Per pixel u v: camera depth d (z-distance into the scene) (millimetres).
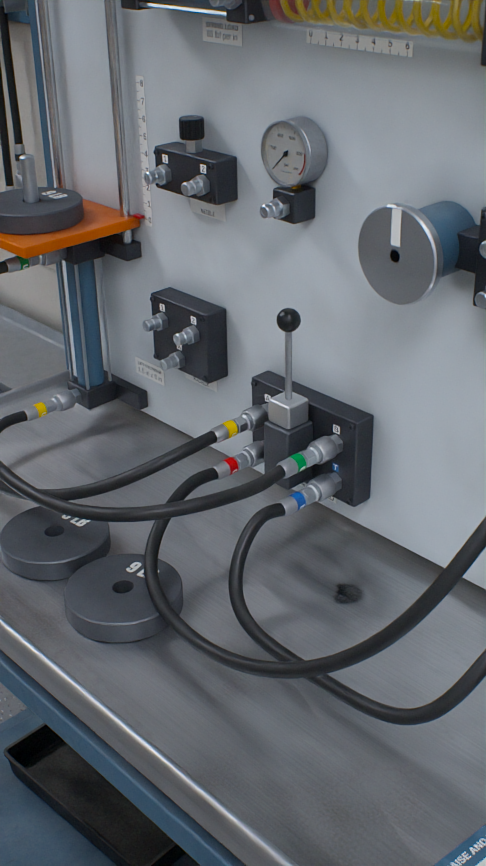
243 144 1401
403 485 1396
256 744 1155
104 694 1229
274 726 1179
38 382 1924
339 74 1241
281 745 1153
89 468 1688
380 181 1250
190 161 1430
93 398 1775
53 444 1760
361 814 1068
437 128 1165
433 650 1286
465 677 1100
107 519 1278
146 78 1501
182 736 1168
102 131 1620
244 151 1404
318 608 1363
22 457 1723
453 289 1225
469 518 1329
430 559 1406
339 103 1256
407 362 1316
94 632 1308
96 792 1972
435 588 1021
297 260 1400
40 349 2437
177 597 1341
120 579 1375
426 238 1101
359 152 1259
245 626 1290
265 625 1334
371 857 1022
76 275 1672
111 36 1493
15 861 1843
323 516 1553
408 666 1262
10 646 1310
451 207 1163
